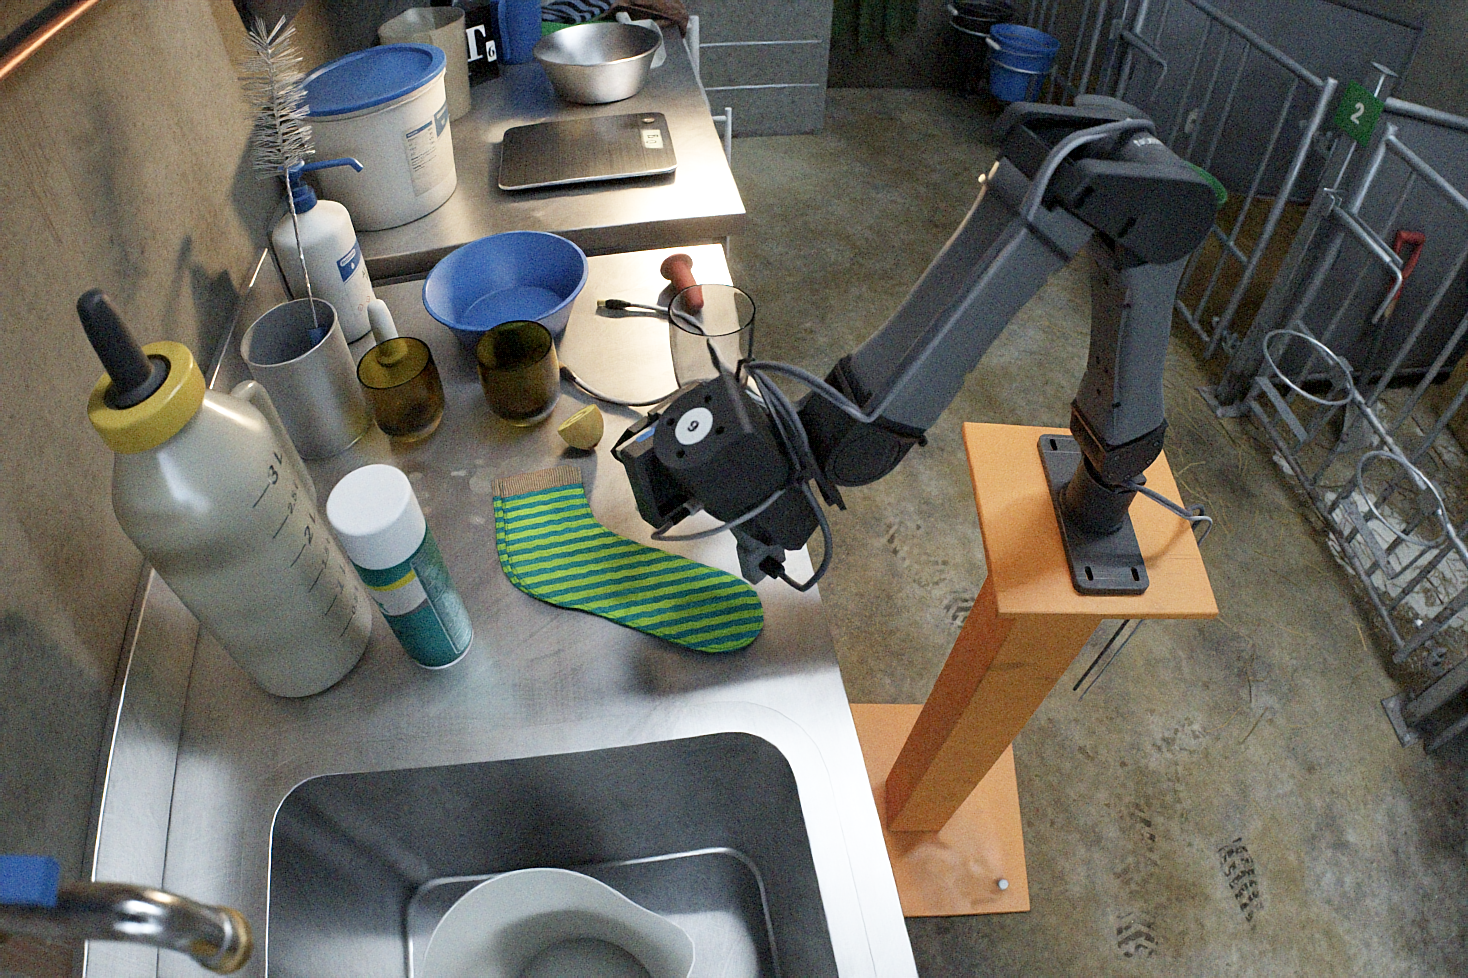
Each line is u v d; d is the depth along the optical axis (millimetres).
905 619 1700
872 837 566
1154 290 485
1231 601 1727
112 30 521
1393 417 2159
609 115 1214
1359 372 2130
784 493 557
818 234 2577
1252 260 1895
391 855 723
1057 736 1531
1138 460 649
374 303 822
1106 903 1317
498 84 1311
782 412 529
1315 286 1685
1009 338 2278
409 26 1360
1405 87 2357
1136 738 1523
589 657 655
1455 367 2064
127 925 216
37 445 456
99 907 214
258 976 476
